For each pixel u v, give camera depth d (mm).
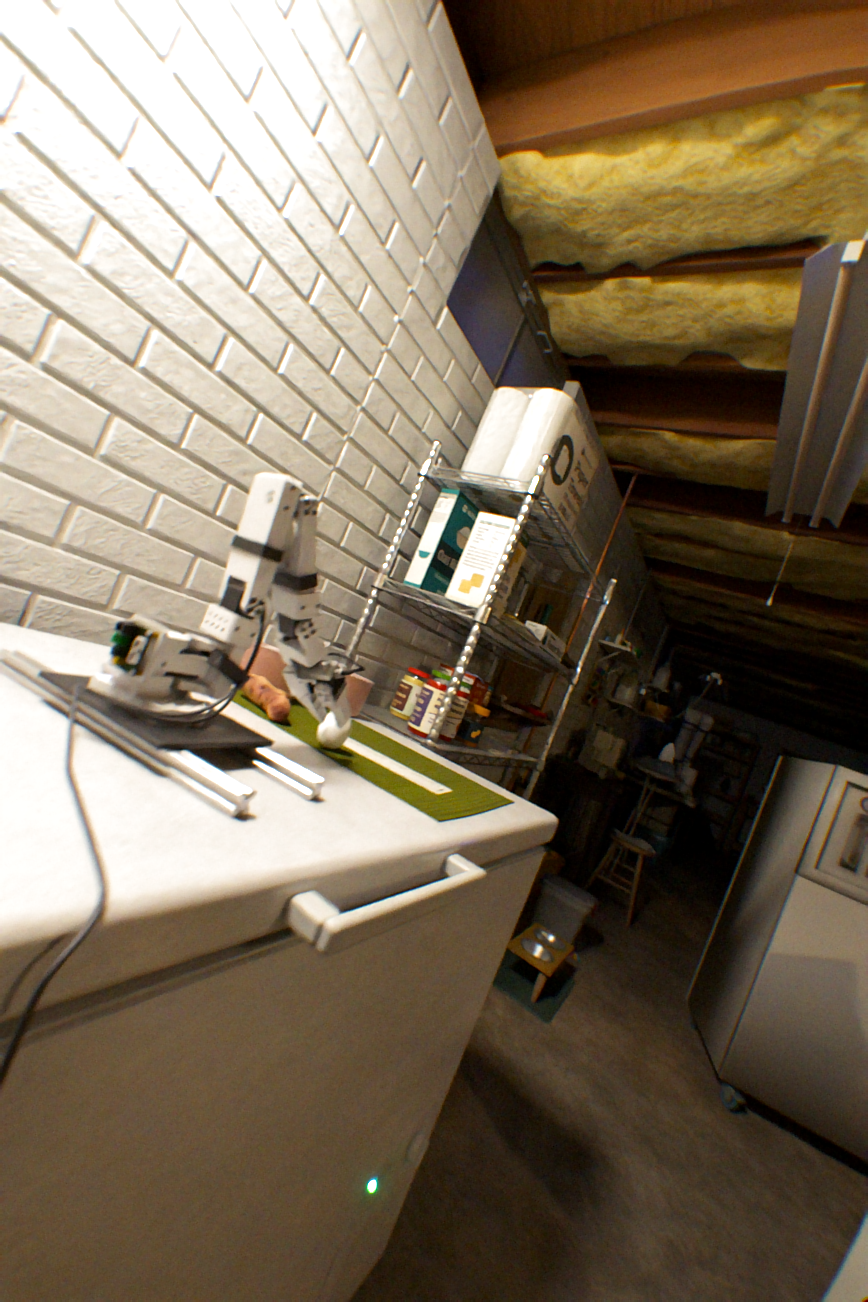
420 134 1104
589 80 1224
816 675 5062
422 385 1351
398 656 1649
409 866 496
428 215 1192
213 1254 438
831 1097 1696
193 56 753
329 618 1350
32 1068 245
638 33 1184
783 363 1627
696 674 7501
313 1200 579
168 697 500
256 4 794
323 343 1077
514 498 1401
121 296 779
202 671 520
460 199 1252
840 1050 1707
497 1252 1021
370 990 524
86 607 877
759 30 1036
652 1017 2180
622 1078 1705
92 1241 314
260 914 339
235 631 520
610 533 2714
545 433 1325
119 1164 312
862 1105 1672
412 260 1194
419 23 1021
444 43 1080
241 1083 390
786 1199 1468
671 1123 1588
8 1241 264
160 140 757
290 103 883
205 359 901
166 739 430
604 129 1194
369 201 1057
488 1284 960
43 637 705
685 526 3036
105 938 250
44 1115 258
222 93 796
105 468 830
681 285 1506
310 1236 607
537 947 2084
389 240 1131
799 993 1757
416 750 1025
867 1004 1705
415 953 590
